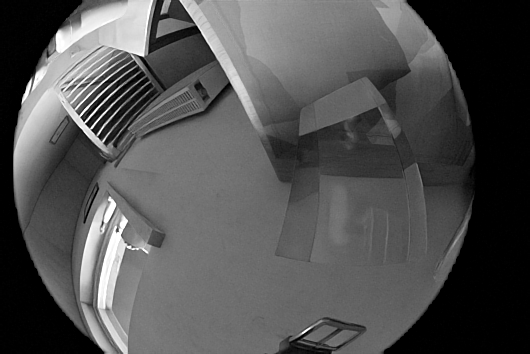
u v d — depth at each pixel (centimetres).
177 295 13.7
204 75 40.1
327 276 9.9
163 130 59.1
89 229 47.7
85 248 39.9
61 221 71.7
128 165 58.4
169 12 33.9
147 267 18.5
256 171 21.9
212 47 6.8
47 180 63.9
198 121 44.4
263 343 6.8
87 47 28.6
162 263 18.1
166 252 19.2
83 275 29.3
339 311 6.6
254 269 13.5
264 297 10.9
